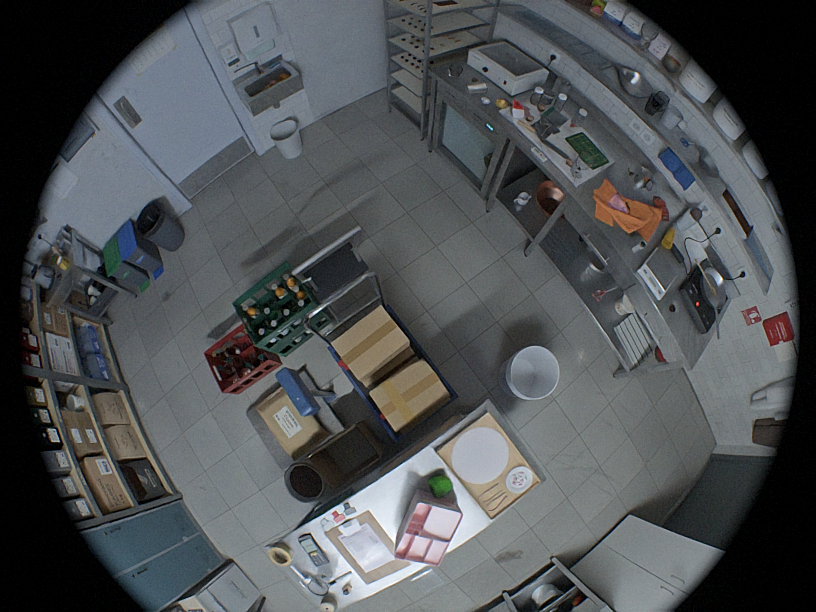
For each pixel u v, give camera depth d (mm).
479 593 1963
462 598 1955
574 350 2332
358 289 2407
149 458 2030
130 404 2132
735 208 1094
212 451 2163
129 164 1691
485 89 1670
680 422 2208
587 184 1600
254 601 1750
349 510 1298
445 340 2341
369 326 1708
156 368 2275
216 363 2162
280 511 2090
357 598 1208
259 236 2490
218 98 1893
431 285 2416
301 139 2684
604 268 2180
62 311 1701
